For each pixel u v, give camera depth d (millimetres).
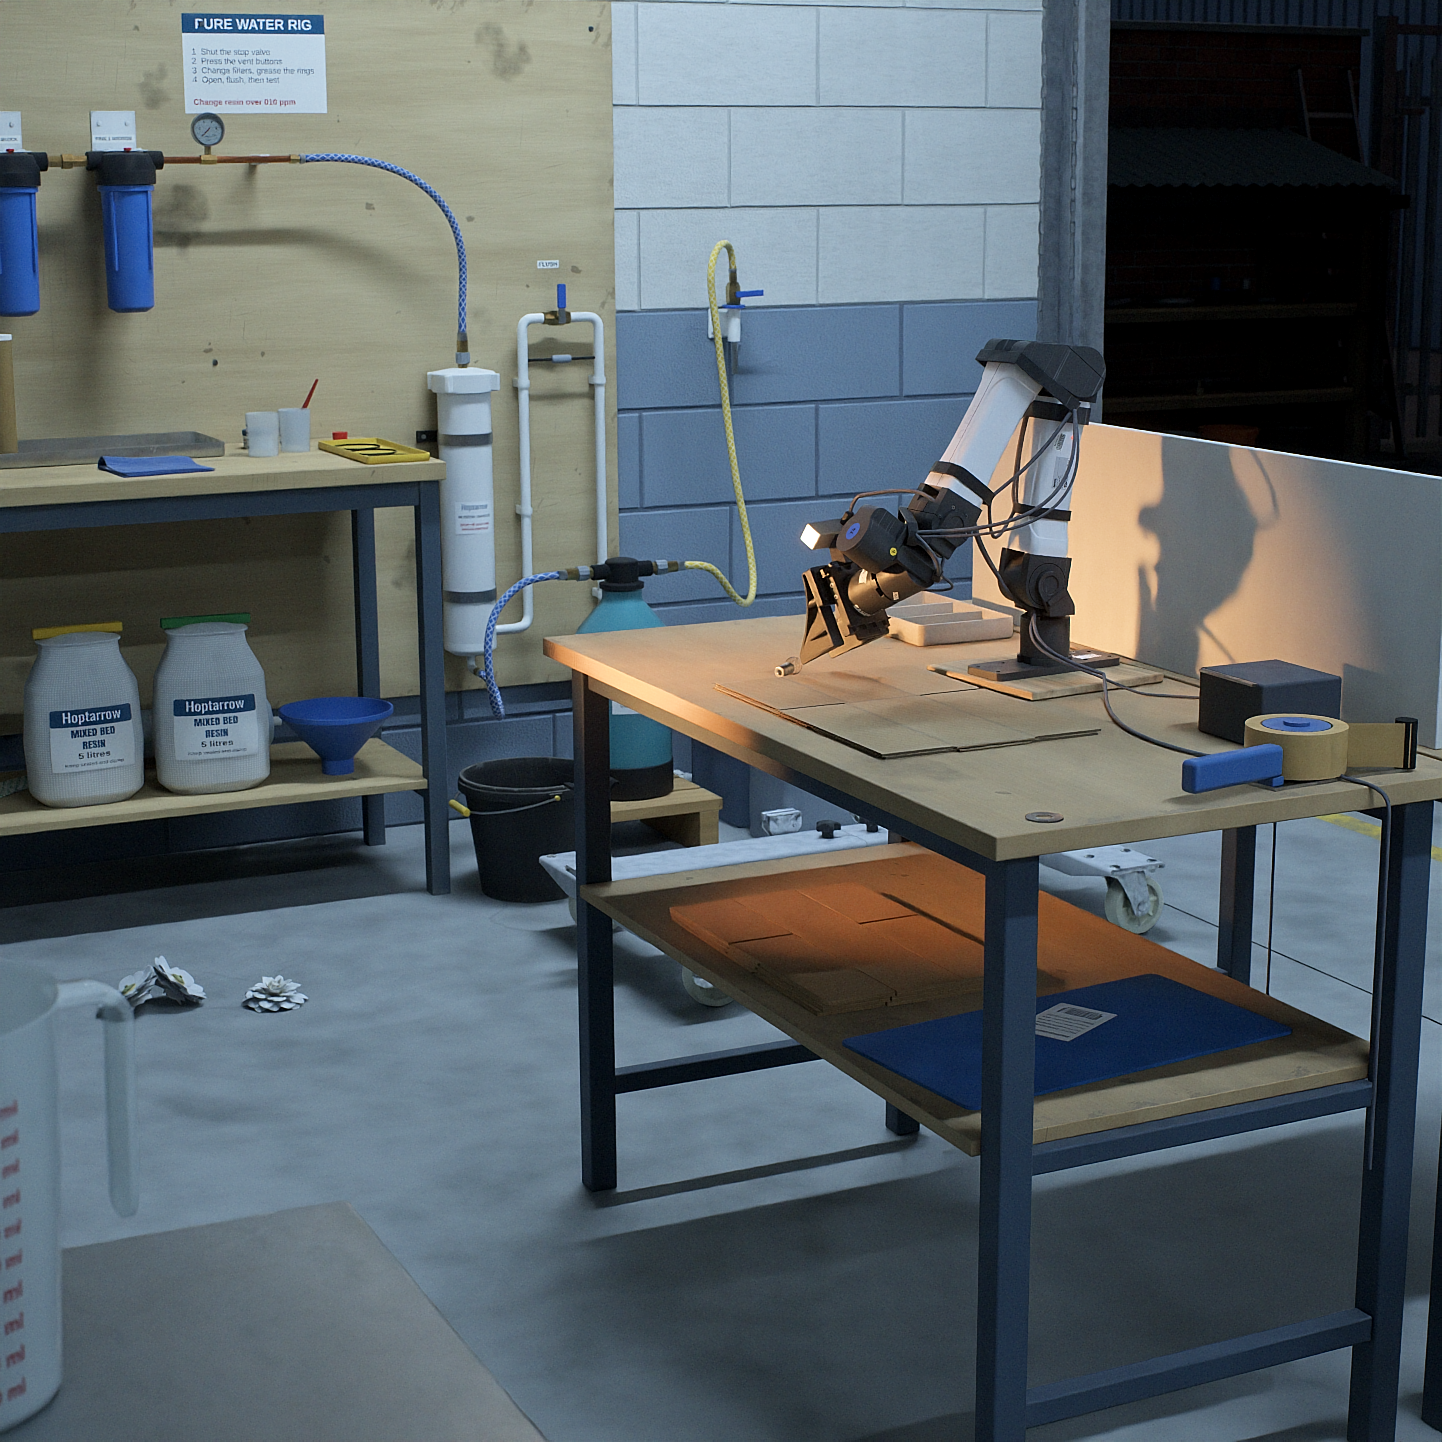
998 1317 2575
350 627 5485
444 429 5388
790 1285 3300
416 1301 1202
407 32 5289
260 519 5353
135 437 5195
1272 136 12217
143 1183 3644
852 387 5920
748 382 5802
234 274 5230
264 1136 3823
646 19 5529
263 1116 3905
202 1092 4009
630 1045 4217
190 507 4742
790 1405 2975
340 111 5260
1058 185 6048
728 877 3537
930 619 3489
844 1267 3353
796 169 5752
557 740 5767
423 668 5009
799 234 5786
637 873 4519
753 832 5521
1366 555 2848
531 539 5578
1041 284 5973
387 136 5313
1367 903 4998
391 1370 1132
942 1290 3281
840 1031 2899
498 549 5598
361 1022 4339
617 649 3393
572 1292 3283
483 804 5007
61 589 5201
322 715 5190
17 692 5202
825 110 5755
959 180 5936
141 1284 1221
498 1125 3865
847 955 3111
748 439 5829
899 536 3022
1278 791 2594
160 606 5297
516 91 5415
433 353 5448
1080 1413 2652
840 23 5729
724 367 5613
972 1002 2997
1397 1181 2777
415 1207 3557
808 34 5701
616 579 5329
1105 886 5134
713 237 5696
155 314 5176
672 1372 3060
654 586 5798
